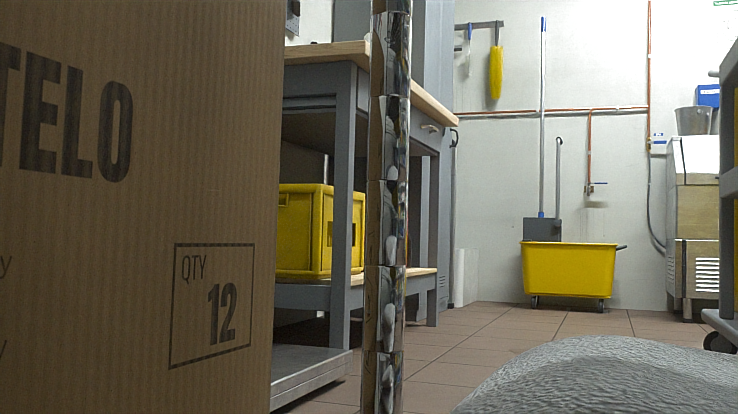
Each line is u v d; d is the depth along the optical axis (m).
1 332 0.250
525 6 4.119
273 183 0.457
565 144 3.997
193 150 0.366
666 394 0.188
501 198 4.108
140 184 0.324
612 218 3.887
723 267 1.936
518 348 2.309
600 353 0.239
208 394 0.385
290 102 1.981
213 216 0.387
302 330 2.610
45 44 0.266
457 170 4.210
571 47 4.014
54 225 0.273
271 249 0.456
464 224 4.177
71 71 0.279
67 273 0.280
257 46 0.431
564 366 0.225
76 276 0.285
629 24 3.910
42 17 0.264
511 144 4.105
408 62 0.400
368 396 0.388
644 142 3.849
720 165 1.958
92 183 0.293
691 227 3.192
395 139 0.392
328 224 2.286
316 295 1.872
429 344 2.345
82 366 0.290
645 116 3.855
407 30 0.399
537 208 4.032
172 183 0.349
